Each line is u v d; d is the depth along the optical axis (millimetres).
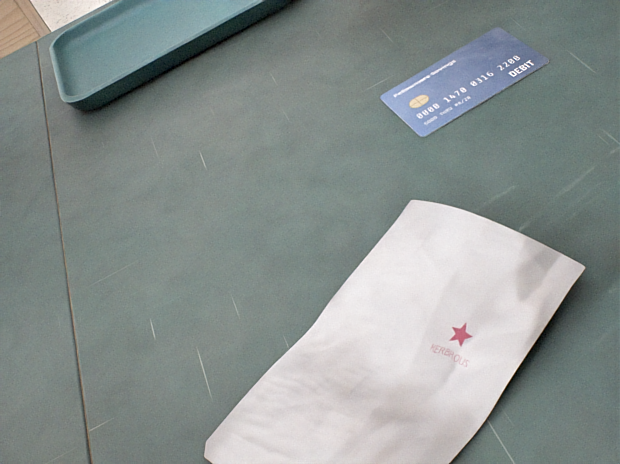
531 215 385
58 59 653
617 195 375
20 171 585
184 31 631
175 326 421
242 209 466
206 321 415
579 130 412
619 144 396
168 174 516
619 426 301
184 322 420
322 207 442
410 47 516
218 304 420
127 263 470
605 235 362
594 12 473
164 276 450
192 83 583
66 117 615
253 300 413
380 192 434
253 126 518
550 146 412
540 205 388
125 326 434
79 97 591
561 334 336
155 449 371
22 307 477
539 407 318
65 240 507
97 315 448
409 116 467
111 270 471
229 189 483
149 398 393
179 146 533
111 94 598
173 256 459
